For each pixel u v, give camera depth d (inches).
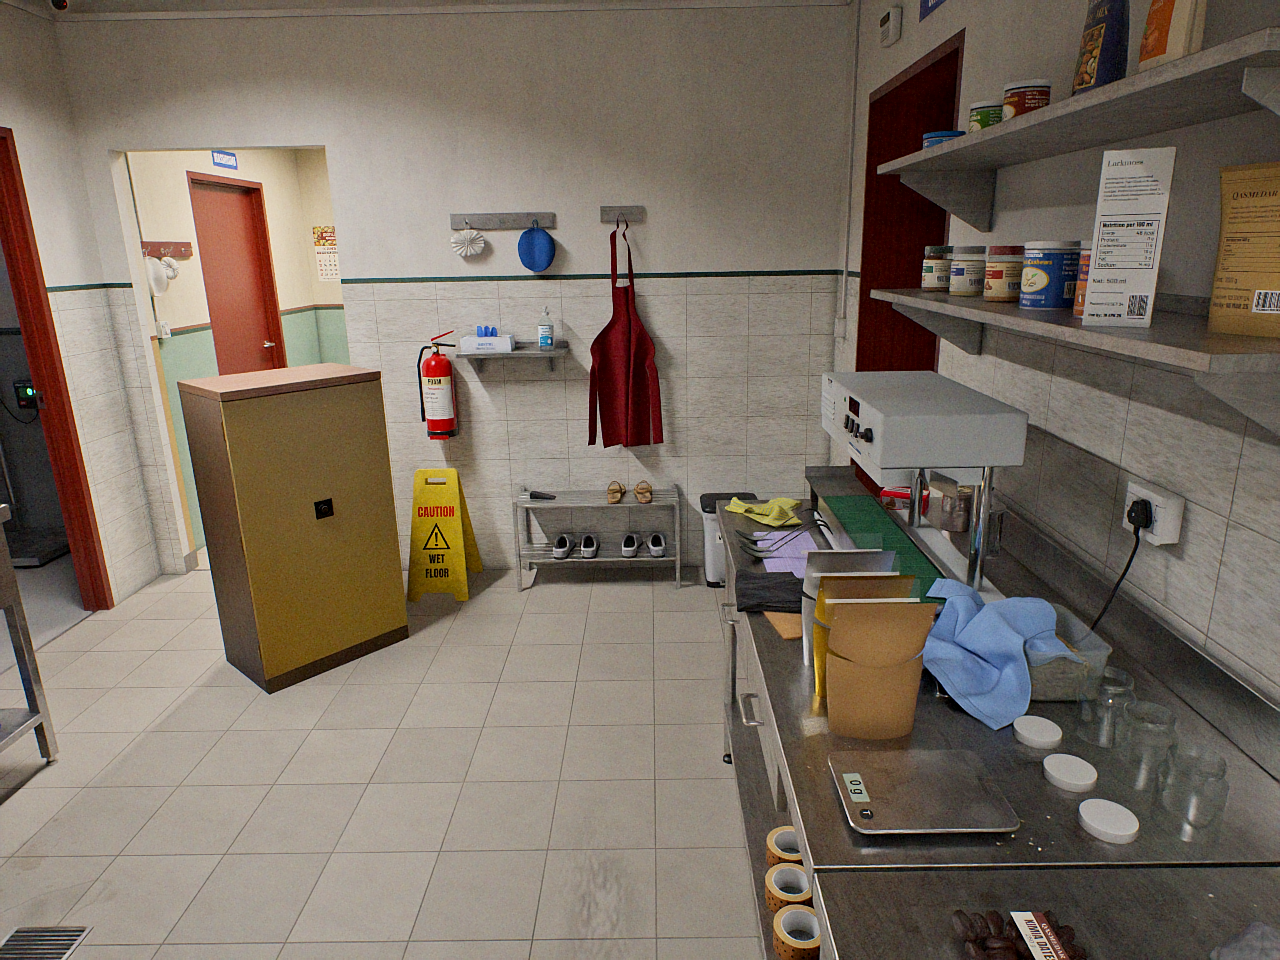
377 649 133.46
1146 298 44.39
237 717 115.02
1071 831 41.11
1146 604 57.34
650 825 91.98
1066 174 67.38
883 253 132.58
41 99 135.90
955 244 92.08
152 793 99.08
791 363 154.74
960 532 83.60
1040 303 57.20
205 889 83.91
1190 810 42.45
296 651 122.80
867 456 65.42
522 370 155.24
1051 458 70.66
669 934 77.35
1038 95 59.90
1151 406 56.38
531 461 160.16
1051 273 56.39
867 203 130.47
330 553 124.27
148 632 141.55
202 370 183.19
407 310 152.21
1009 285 64.55
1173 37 42.58
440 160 145.02
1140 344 39.26
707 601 149.70
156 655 133.33
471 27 139.17
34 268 133.88
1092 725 50.03
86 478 145.16
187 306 177.73
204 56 140.51
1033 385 73.76
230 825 93.26
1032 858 39.36
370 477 127.19
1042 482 72.36
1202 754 47.03
